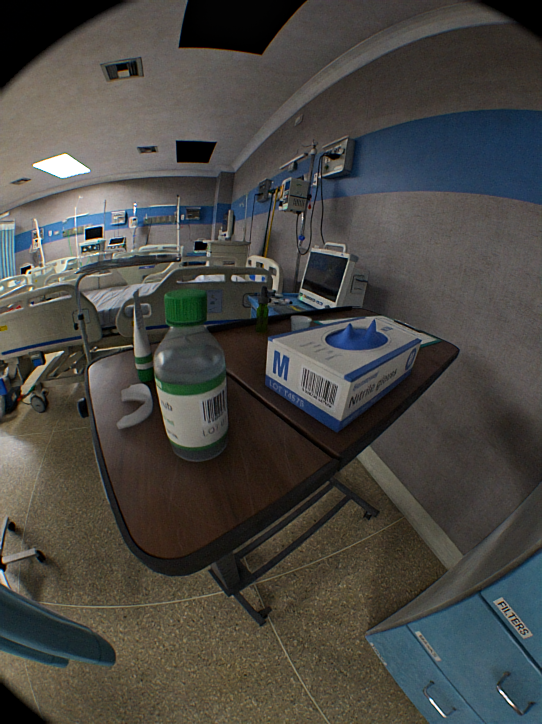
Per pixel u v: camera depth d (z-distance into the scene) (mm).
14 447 881
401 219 928
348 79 830
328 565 857
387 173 911
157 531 149
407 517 1079
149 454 209
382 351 321
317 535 976
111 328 1207
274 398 320
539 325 523
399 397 364
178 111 1357
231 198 3959
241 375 358
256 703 344
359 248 1222
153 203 3696
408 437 1102
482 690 134
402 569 843
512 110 275
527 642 122
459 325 799
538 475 545
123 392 281
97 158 1906
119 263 761
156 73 637
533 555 176
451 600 292
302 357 279
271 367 322
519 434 619
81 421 1261
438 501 947
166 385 169
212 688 366
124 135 1541
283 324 582
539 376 546
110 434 218
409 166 790
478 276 686
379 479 1279
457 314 799
